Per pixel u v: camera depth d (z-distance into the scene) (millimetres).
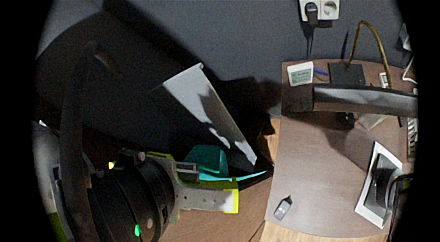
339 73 248
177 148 672
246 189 409
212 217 255
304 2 173
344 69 235
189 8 317
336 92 112
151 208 59
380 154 97
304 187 273
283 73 411
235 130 295
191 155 205
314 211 227
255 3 261
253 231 576
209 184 109
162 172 92
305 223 232
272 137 1082
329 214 191
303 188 274
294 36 307
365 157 151
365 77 178
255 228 602
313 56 336
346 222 139
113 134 368
